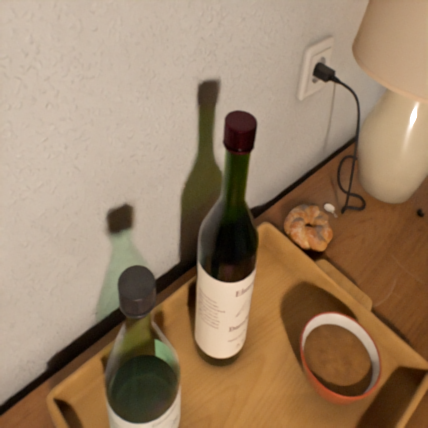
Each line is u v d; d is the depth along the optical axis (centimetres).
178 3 48.1
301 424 54.5
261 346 61.5
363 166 84.2
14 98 39.4
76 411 53.6
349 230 79.3
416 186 81.7
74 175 48.1
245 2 55.8
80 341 61.9
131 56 46.6
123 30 44.5
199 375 57.9
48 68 40.4
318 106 83.1
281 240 71.3
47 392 55.6
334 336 58.7
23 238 46.9
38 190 45.6
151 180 57.7
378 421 55.5
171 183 61.1
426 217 83.2
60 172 46.6
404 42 64.4
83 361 58.7
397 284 71.6
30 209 45.9
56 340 58.1
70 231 51.3
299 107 77.9
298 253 69.2
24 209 45.3
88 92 44.7
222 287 49.5
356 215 82.2
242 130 40.6
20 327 52.3
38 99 41.1
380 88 101.7
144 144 53.9
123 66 46.4
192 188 65.2
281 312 65.5
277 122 74.7
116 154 51.2
